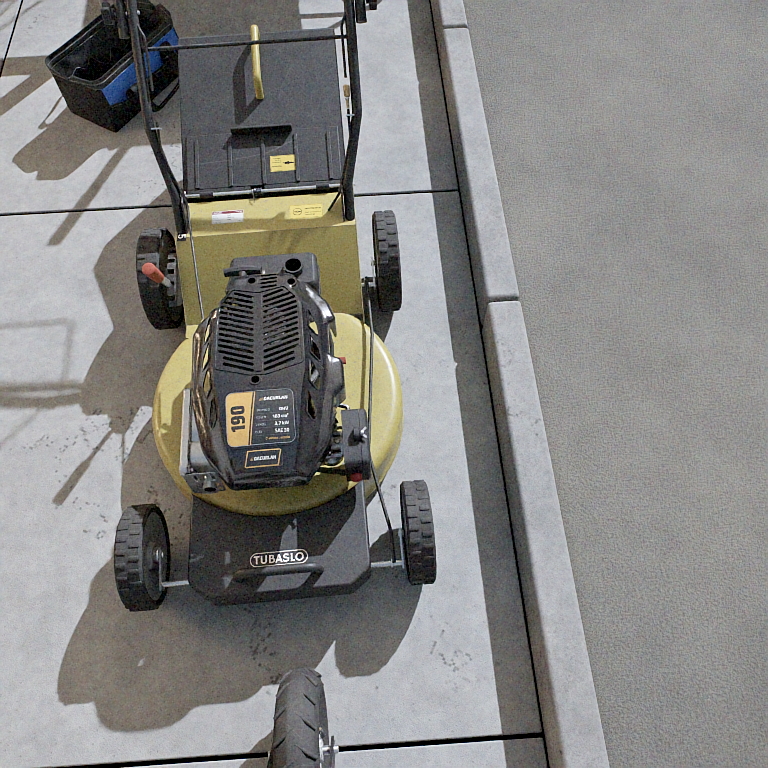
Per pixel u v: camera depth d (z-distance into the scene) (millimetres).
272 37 1701
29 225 1906
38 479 1554
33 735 1311
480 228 1744
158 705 1333
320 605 1419
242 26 2307
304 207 1592
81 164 2014
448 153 2022
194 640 1389
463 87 1993
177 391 1508
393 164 2003
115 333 1737
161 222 1907
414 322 1744
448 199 1938
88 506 1523
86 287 1805
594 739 1201
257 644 1384
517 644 1380
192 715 1324
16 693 1345
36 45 2270
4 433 1609
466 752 1291
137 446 1590
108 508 1521
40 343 1725
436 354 1699
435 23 2275
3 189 1970
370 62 2216
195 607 1419
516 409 1503
